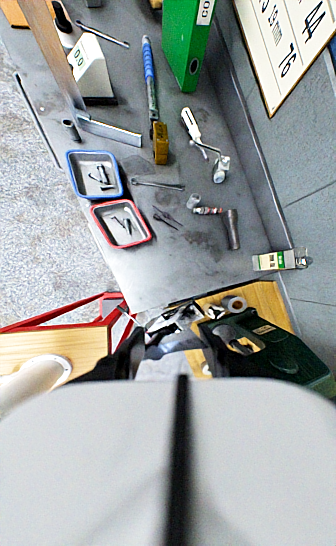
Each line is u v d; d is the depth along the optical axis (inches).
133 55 13.94
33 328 14.05
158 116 14.50
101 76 11.66
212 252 15.88
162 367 50.78
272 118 12.61
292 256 12.22
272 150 13.62
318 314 16.11
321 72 9.26
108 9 13.44
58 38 8.06
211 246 15.85
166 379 51.13
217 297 20.37
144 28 14.12
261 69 11.74
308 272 15.21
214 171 15.15
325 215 12.01
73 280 44.75
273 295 20.30
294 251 12.16
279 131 12.53
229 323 19.27
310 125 10.68
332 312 14.66
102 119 12.30
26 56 12.21
